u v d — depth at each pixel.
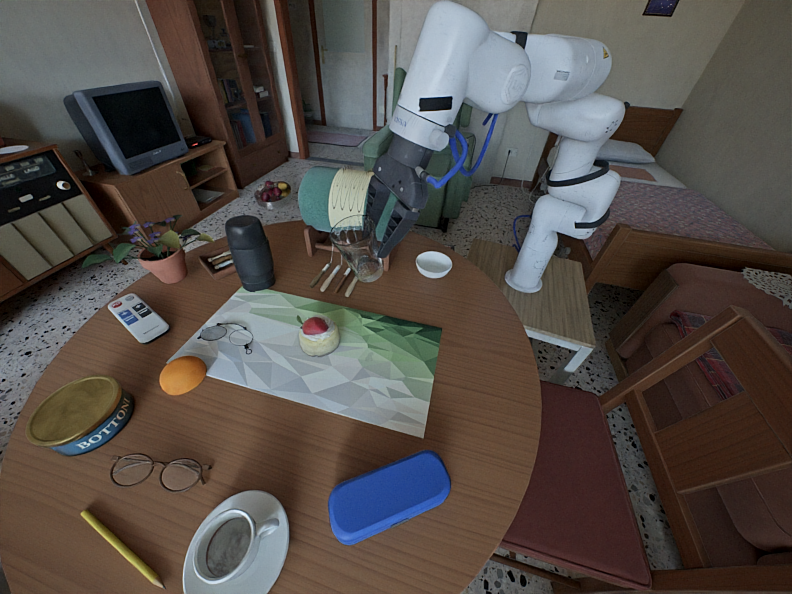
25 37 1.520
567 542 0.565
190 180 2.320
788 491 0.667
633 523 0.594
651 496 1.025
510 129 2.830
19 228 1.379
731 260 1.231
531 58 0.419
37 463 0.400
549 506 0.607
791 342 0.962
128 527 0.352
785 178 1.504
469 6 2.296
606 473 0.660
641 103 2.450
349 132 4.644
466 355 0.564
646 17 2.128
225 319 0.609
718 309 1.024
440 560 0.341
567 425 0.737
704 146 2.082
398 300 0.674
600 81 0.471
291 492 0.387
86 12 1.735
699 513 0.829
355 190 0.675
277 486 0.392
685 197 1.873
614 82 2.410
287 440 0.436
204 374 0.507
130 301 0.619
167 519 0.360
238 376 0.511
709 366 0.901
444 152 2.504
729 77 1.973
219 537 0.328
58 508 0.363
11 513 0.357
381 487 0.361
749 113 1.777
